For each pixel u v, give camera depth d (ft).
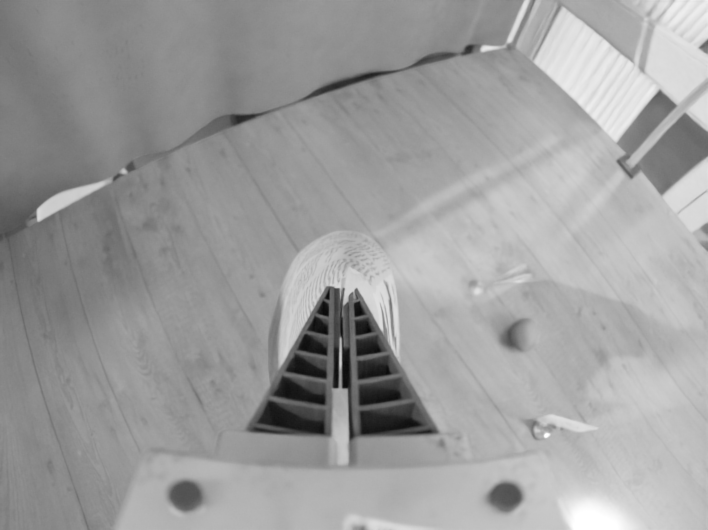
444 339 1.907
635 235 2.400
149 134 2.084
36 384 1.517
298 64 2.269
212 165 2.224
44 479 1.338
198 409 1.617
